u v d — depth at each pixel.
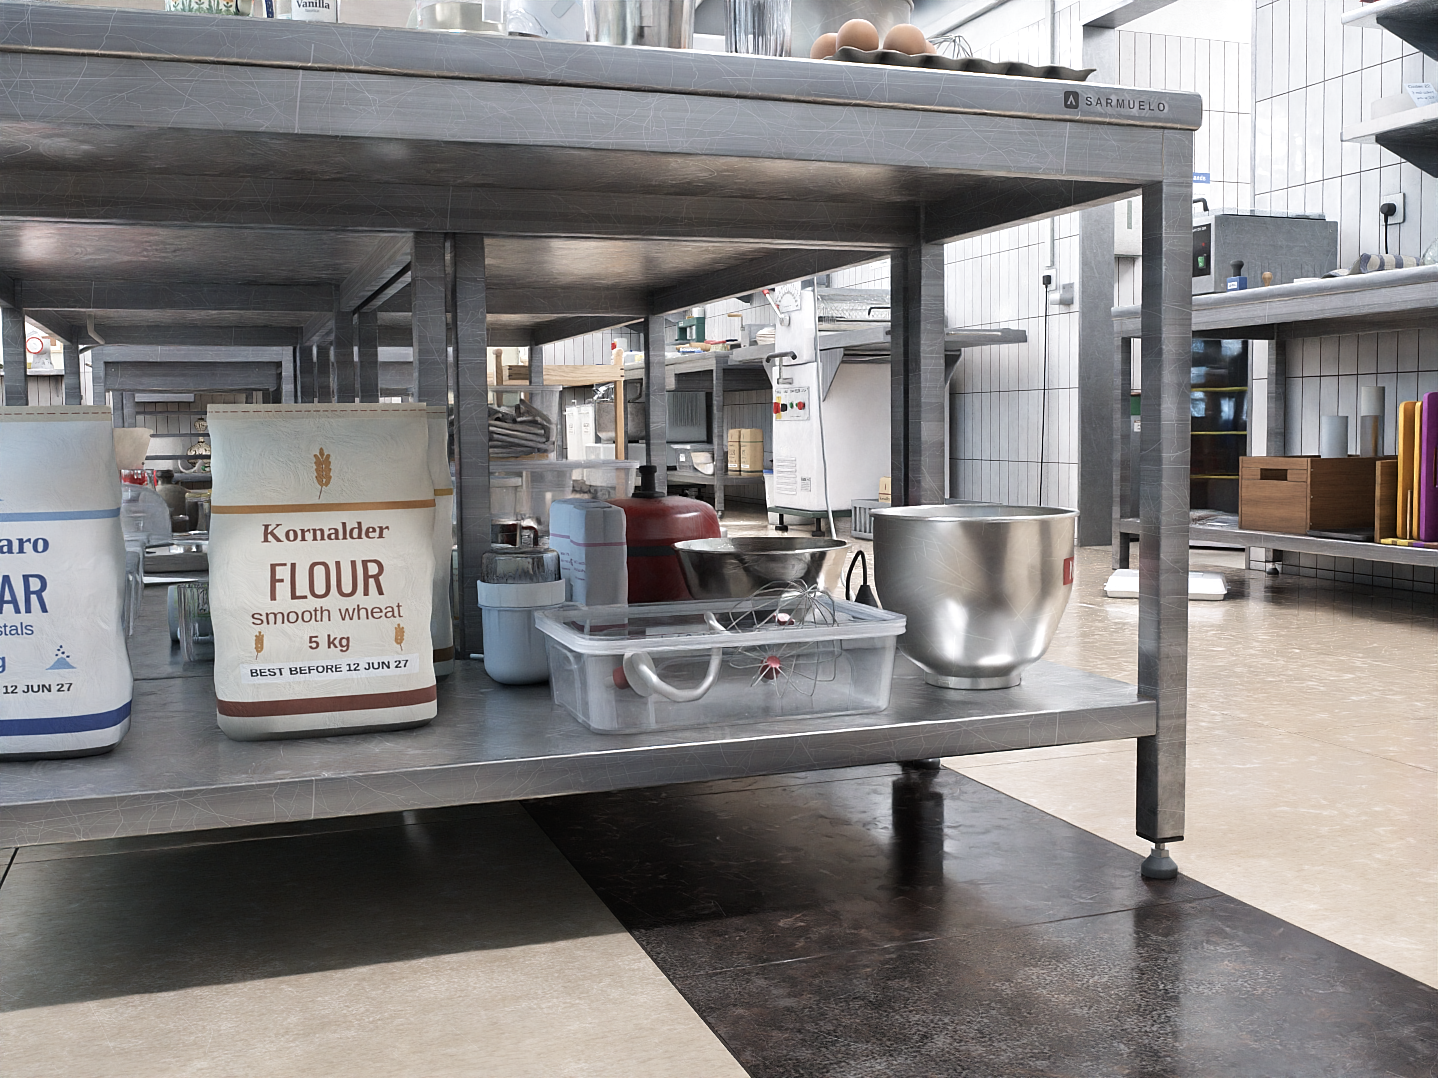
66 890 1.562
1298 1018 1.189
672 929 1.426
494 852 1.692
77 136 1.462
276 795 1.240
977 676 1.612
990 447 6.335
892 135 1.392
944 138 1.411
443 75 1.241
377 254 2.348
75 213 1.661
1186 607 1.544
